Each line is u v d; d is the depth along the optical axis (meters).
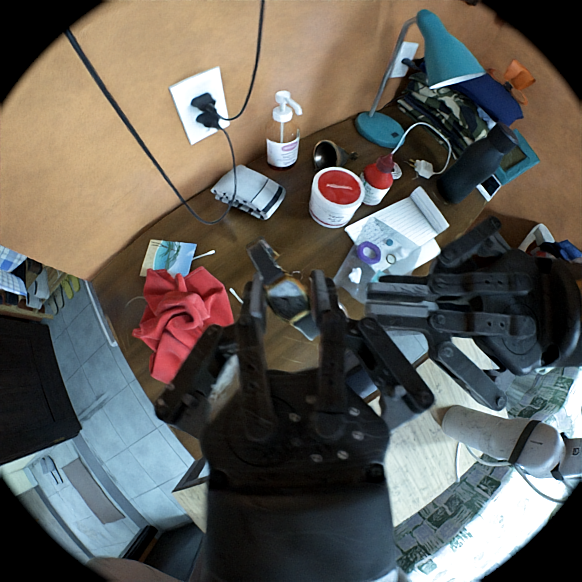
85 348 1.126
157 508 0.919
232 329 0.124
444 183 0.439
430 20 0.172
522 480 0.446
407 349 1.257
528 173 0.670
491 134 0.272
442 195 0.463
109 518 0.817
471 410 0.409
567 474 0.116
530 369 0.083
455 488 0.644
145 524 0.862
